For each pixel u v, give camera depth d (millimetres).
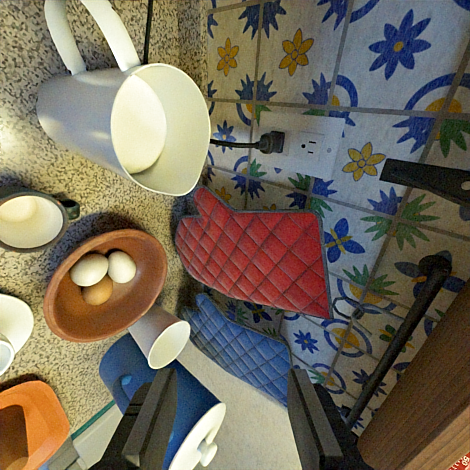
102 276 353
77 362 428
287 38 278
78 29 273
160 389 89
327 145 288
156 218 450
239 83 337
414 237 264
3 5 225
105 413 1403
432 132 225
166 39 350
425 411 205
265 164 354
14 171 273
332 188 304
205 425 377
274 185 358
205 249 394
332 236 326
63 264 282
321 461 66
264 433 652
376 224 284
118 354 457
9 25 233
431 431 179
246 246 327
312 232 258
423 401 218
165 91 240
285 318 440
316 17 253
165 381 93
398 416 267
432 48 207
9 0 227
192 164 255
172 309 584
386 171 256
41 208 285
